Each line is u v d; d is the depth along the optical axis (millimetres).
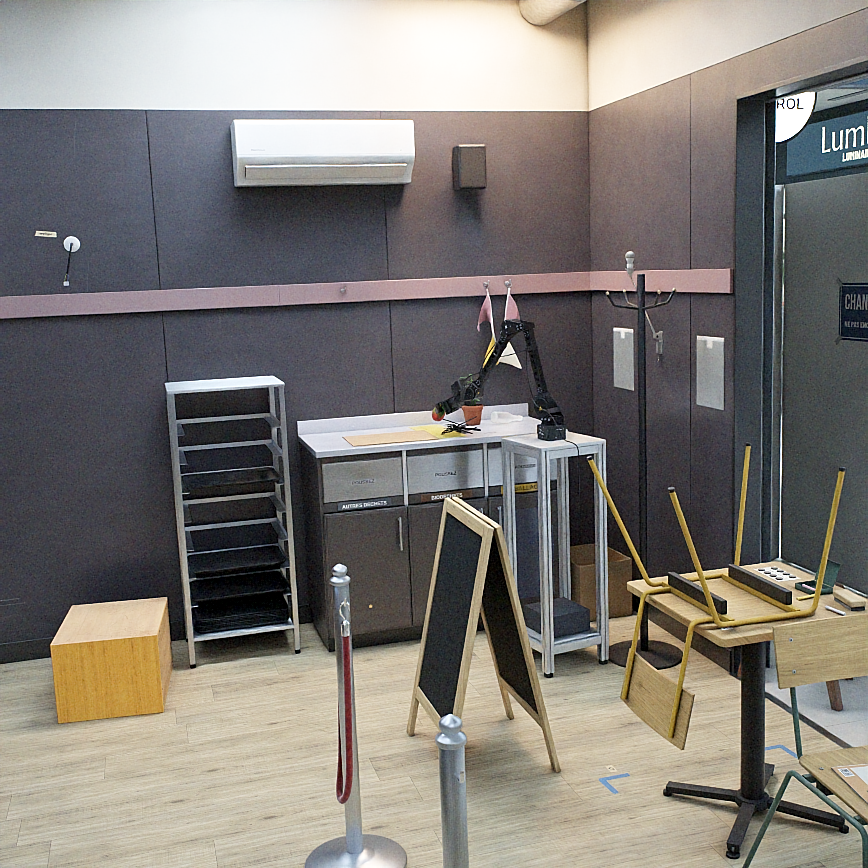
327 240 5209
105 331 4971
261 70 5007
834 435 5649
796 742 2864
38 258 4843
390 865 3164
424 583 5031
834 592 3225
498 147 5392
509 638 3833
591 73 5435
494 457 5067
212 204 5029
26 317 4864
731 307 4345
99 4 4767
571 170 5522
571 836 3321
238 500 5265
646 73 4876
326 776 3781
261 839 3378
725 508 4519
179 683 4706
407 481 5492
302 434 5294
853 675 2907
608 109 5281
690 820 3388
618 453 5495
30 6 4689
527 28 5348
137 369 5037
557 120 5462
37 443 4955
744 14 4089
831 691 4157
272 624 5008
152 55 4861
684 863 3150
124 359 5014
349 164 5002
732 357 4369
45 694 4644
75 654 4297
